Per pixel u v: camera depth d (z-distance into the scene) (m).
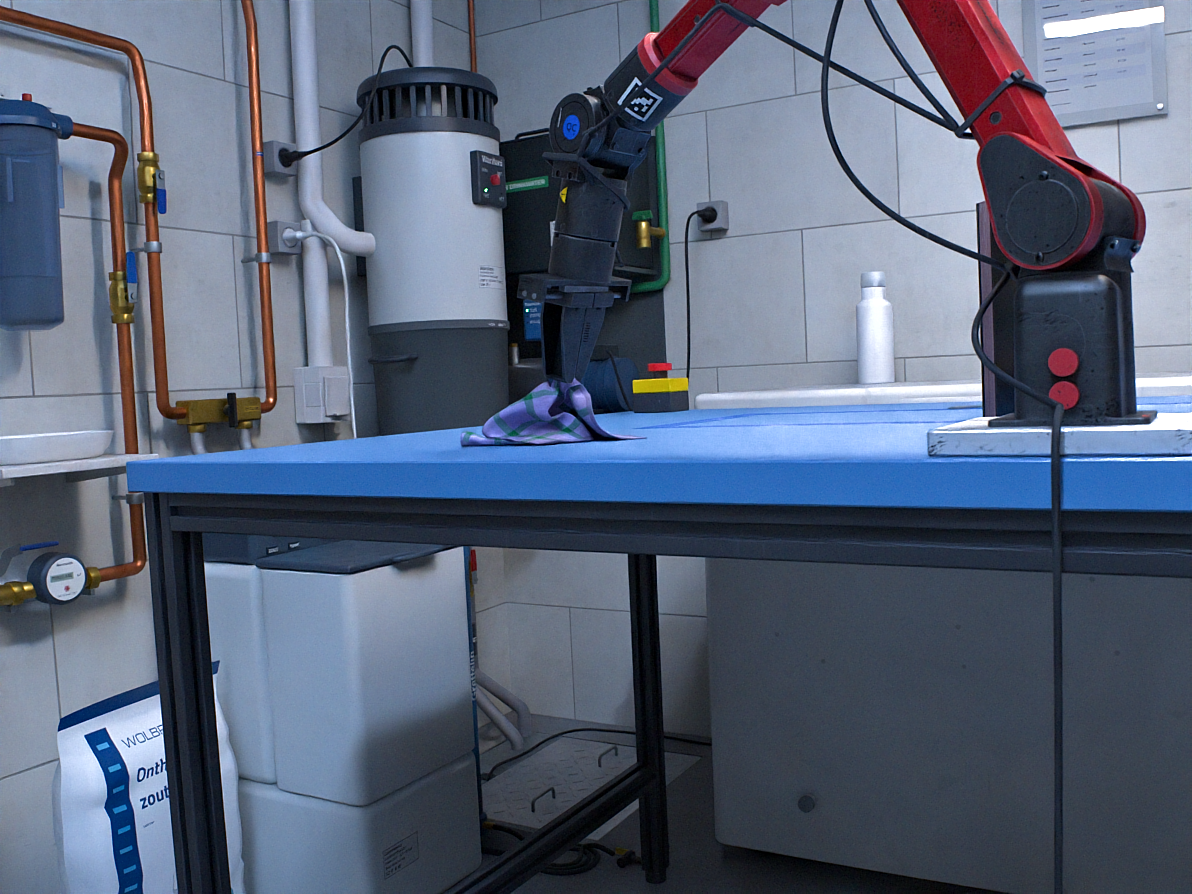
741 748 1.861
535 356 2.741
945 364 2.250
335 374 2.199
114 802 1.488
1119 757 1.557
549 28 2.663
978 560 0.619
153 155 1.810
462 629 1.885
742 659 1.848
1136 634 1.534
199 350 1.989
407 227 2.170
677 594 2.604
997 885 1.659
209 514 0.971
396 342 2.200
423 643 1.790
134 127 1.865
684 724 2.621
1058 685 0.562
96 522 1.794
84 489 1.775
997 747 1.645
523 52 2.705
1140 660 1.534
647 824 1.845
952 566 0.627
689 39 0.793
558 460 0.752
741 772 1.865
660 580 2.624
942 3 0.671
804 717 1.800
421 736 1.781
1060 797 0.566
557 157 0.902
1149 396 1.500
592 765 2.443
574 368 0.968
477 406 2.225
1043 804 1.616
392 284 2.191
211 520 0.957
